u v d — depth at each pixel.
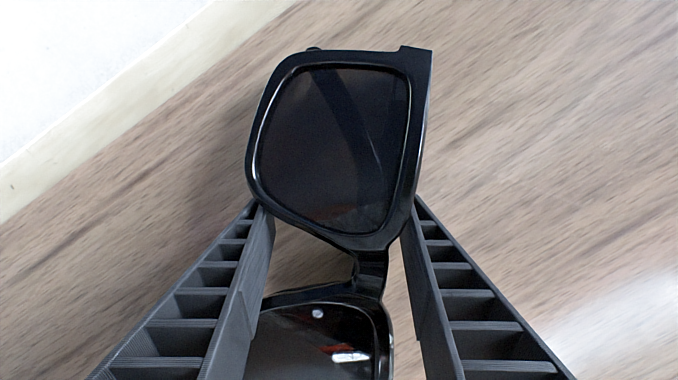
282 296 0.112
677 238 0.127
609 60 0.124
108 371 0.071
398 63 0.114
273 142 0.113
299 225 0.109
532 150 0.129
